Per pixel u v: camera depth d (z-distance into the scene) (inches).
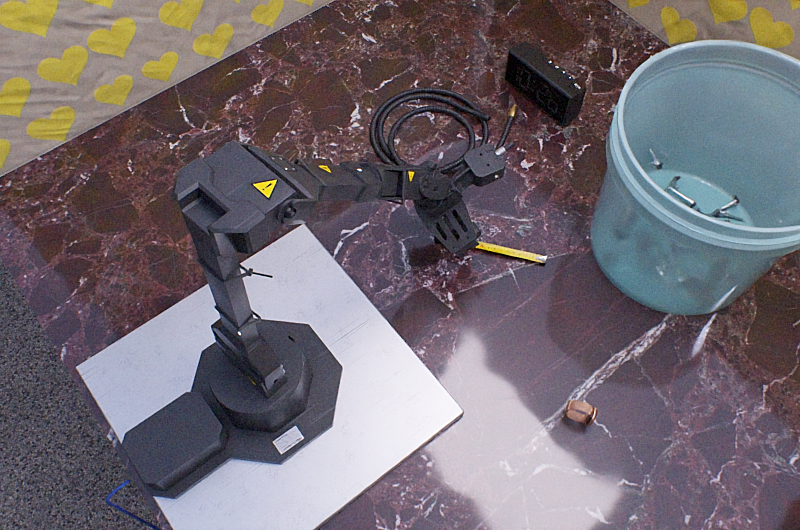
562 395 41.17
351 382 40.99
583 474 39.01
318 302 43.45
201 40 51.42
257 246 26.67
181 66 51.94
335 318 42.93
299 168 30.09
